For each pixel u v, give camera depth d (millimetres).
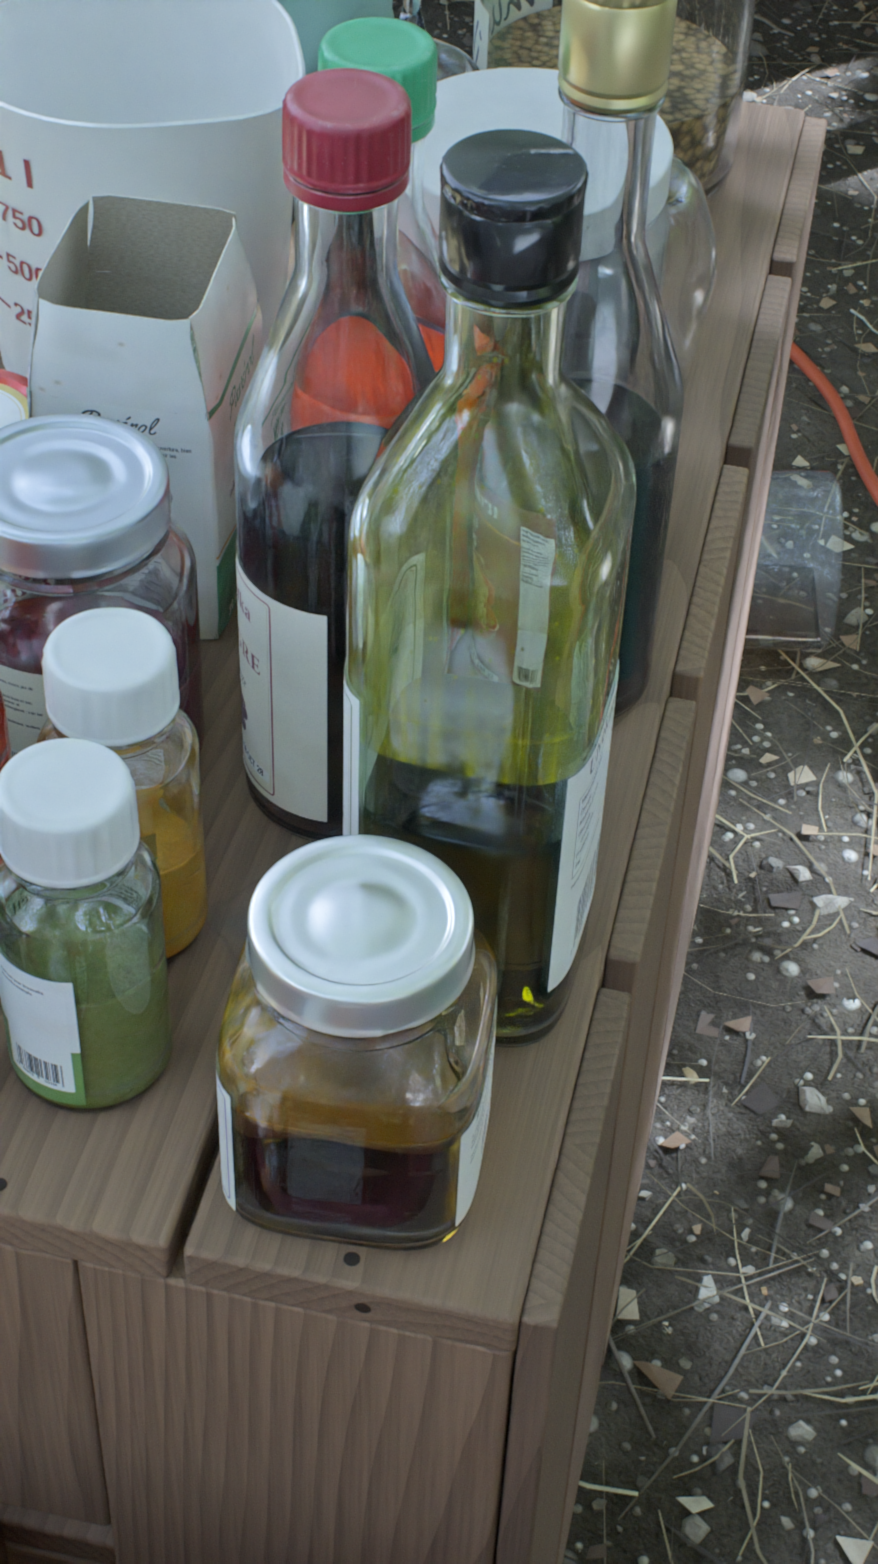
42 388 727
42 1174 638
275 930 578
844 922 1280
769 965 1260
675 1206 1151
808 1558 1026
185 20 866
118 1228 627
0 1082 659
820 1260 1132
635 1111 898
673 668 789
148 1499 721
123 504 671
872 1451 1063
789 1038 1222
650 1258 1123
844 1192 1160
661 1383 1079
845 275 1719
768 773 1361
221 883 713
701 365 906
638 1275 1124
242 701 711
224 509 758
